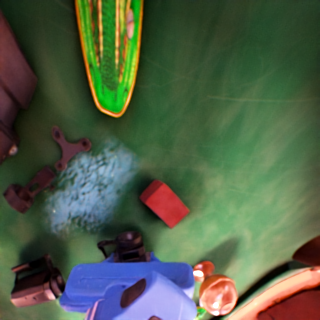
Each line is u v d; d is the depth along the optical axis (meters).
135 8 0.139
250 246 0.374
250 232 0.342
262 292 0.471
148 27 0.156
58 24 0.152
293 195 0.285
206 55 0.168
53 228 0.298
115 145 0.206
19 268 0.298
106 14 0.129
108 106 0.158
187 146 0.212
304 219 0.329
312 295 1.871
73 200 0.266
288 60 0.184
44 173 0.209
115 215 0.298
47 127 0.183
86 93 0.169
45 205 0.262
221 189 0.266
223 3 0.158
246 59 0.176
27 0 0.148
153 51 0.161
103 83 0.146
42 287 0.294
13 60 0.141
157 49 0.161
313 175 0.266
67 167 0.221
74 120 0.181
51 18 0.151
